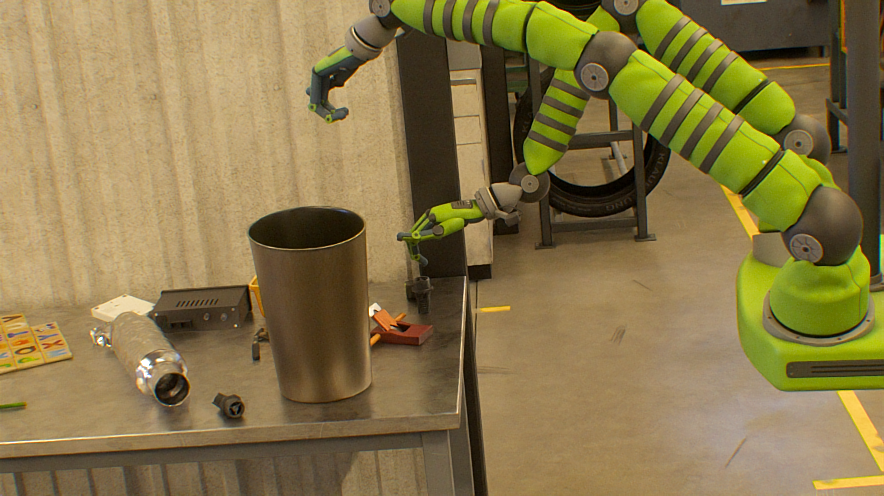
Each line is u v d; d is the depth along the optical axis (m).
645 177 6.004
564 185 6.246
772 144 2.036
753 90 2.475
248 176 2.995
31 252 3.064
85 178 3.006
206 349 2.739
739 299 2.317
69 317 2.991
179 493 3.241
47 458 2.452
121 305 2.969
